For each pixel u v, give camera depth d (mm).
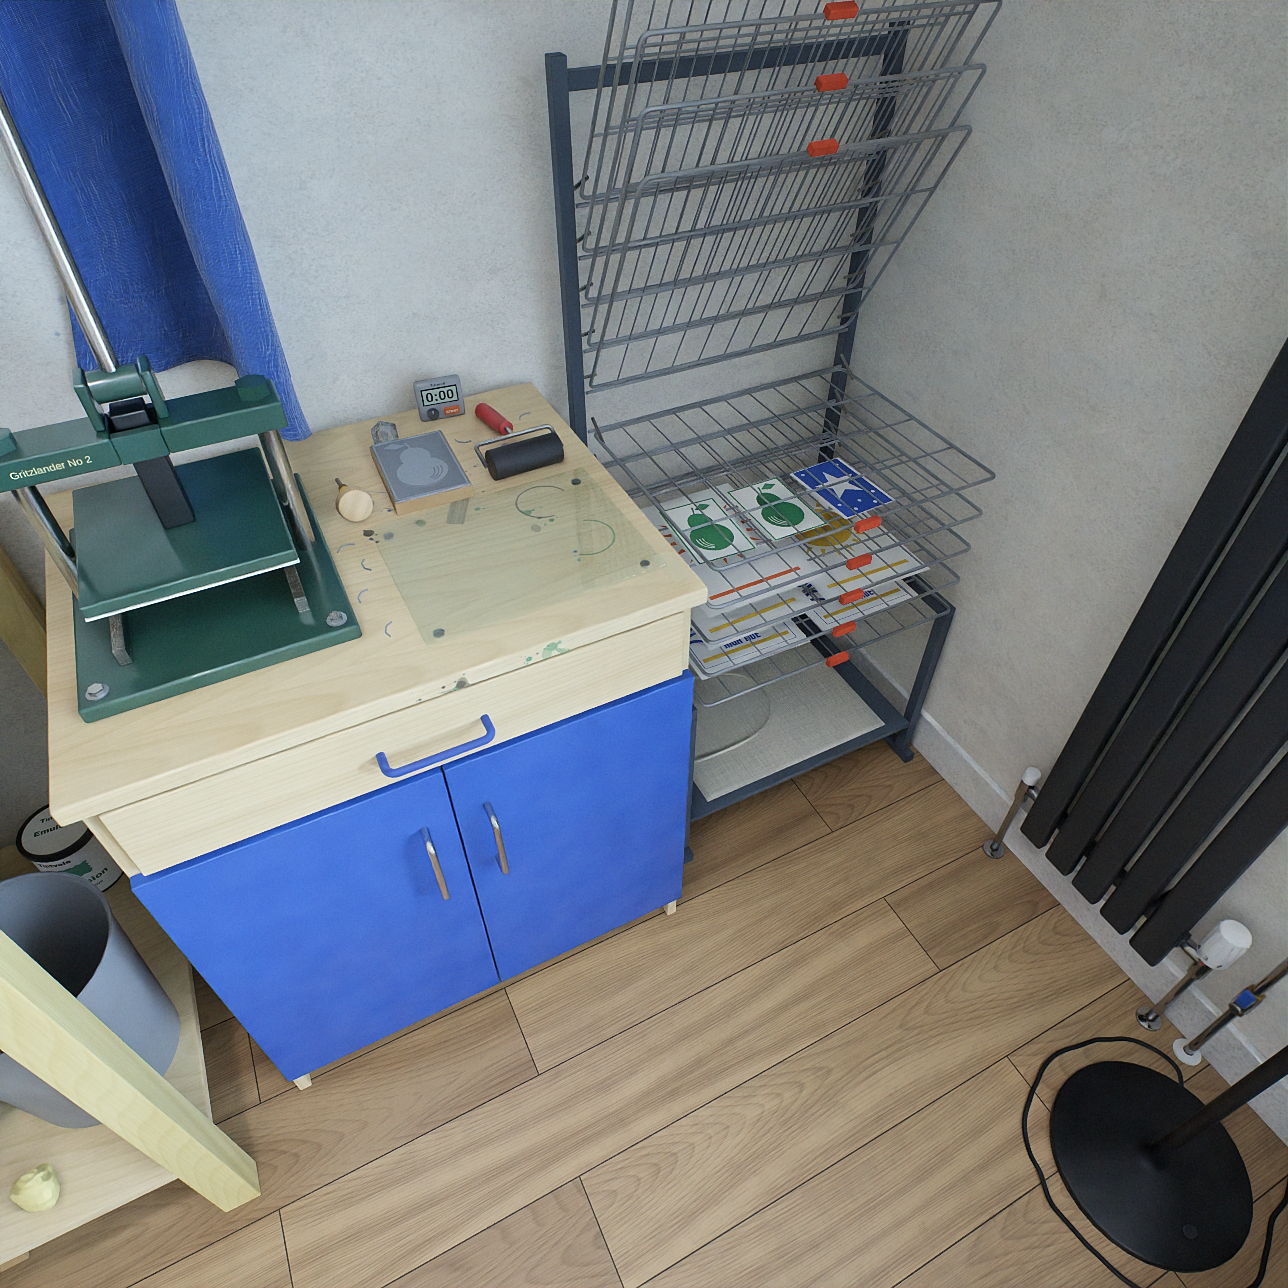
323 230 1120
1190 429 1099
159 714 873
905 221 1419
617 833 1274
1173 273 1055
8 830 1483
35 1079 1001
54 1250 1214
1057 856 1465
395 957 1210
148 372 830
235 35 957
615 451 1568
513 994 1475
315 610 955
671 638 1043
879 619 1850
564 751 1087
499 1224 1236
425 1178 1277
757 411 1664
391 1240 1222
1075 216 1147
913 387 1528
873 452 1686
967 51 1213
